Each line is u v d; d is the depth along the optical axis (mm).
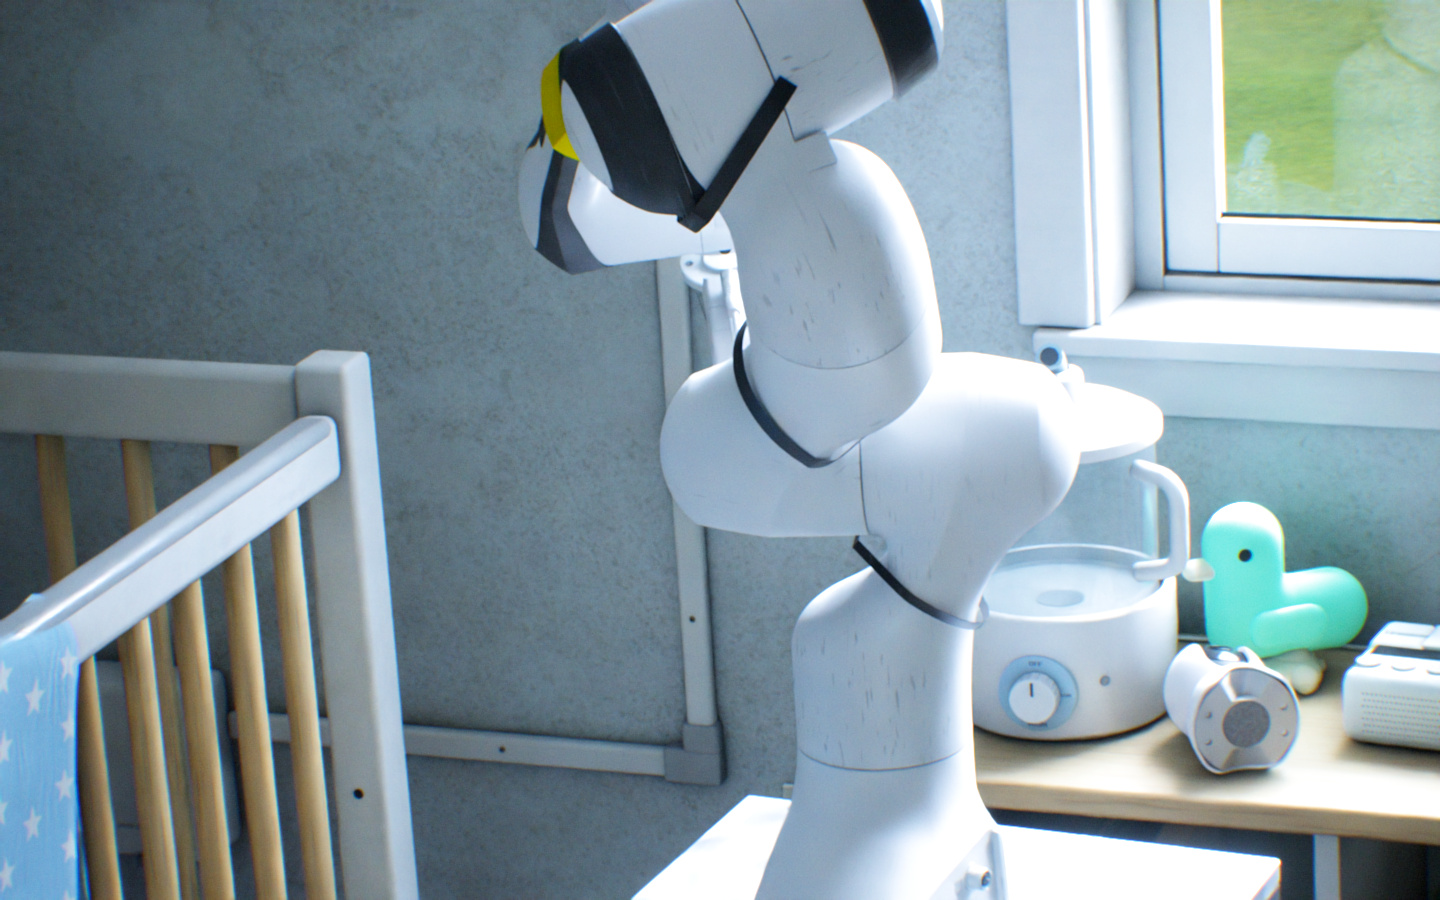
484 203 3330
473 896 3537
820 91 2268
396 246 3370
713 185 2272
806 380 2368
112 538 3555
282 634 2980
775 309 2316
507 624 3442
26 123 3459
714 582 3362
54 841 2640
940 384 2497
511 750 3462
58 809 2642
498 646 3452
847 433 2416
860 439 2478
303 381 3009
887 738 2544
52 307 3505
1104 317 3180
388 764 3096
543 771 3474
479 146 3316
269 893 2961
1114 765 2959
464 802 3511
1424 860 3175
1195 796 2896
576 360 3344
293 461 2941
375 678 3069
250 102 3377
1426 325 3120
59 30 3420
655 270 3295
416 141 3335
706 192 2274
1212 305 3207
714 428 2497
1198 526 3197
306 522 3481
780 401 2414
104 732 3544
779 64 2256
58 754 2639
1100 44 3131
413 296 3379
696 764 3400
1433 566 3140
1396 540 3143
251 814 2944
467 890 3537
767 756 3394
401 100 3328
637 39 2266
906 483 2492
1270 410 3135
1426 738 2930
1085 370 3178
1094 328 3166
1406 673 2936
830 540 3313
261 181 3396
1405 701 2929
